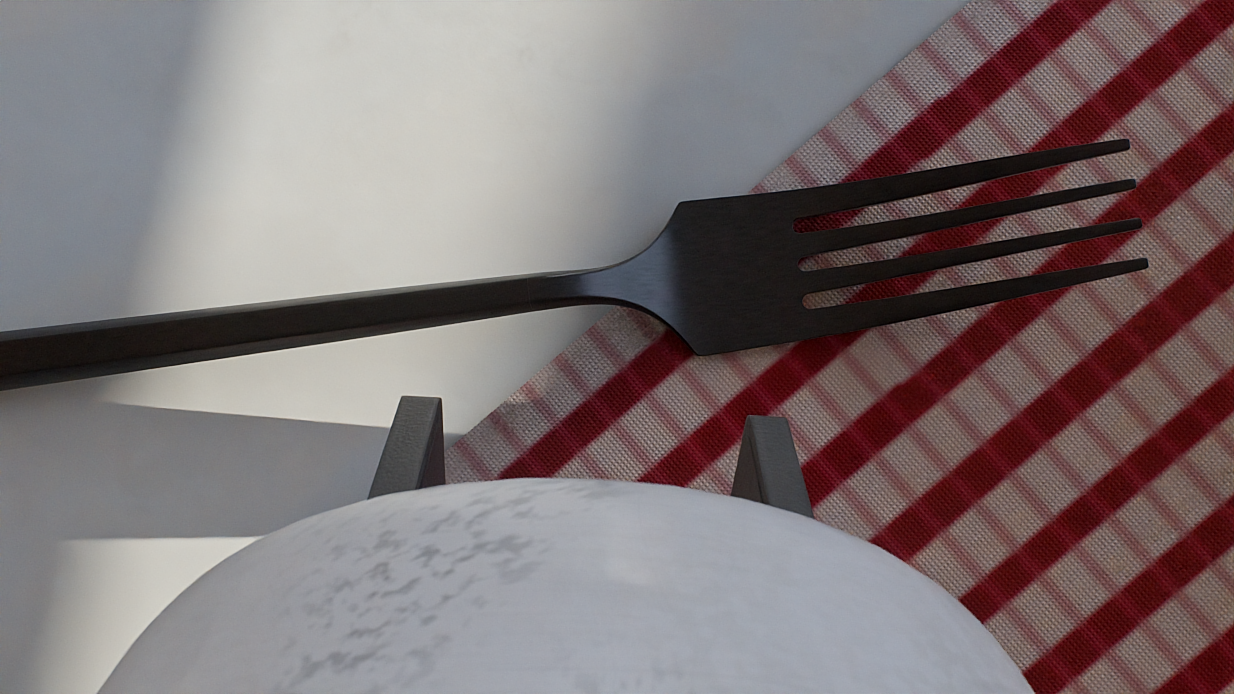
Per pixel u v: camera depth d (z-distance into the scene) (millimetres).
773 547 58
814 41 143
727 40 144
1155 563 134
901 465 137
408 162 145
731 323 137
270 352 145
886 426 137
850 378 138
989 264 138
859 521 137
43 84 149
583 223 143
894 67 140
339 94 146
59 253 147
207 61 148
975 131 139
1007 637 135
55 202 148
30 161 148
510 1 146
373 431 143
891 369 138
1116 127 138
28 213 148
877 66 142
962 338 137
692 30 144
